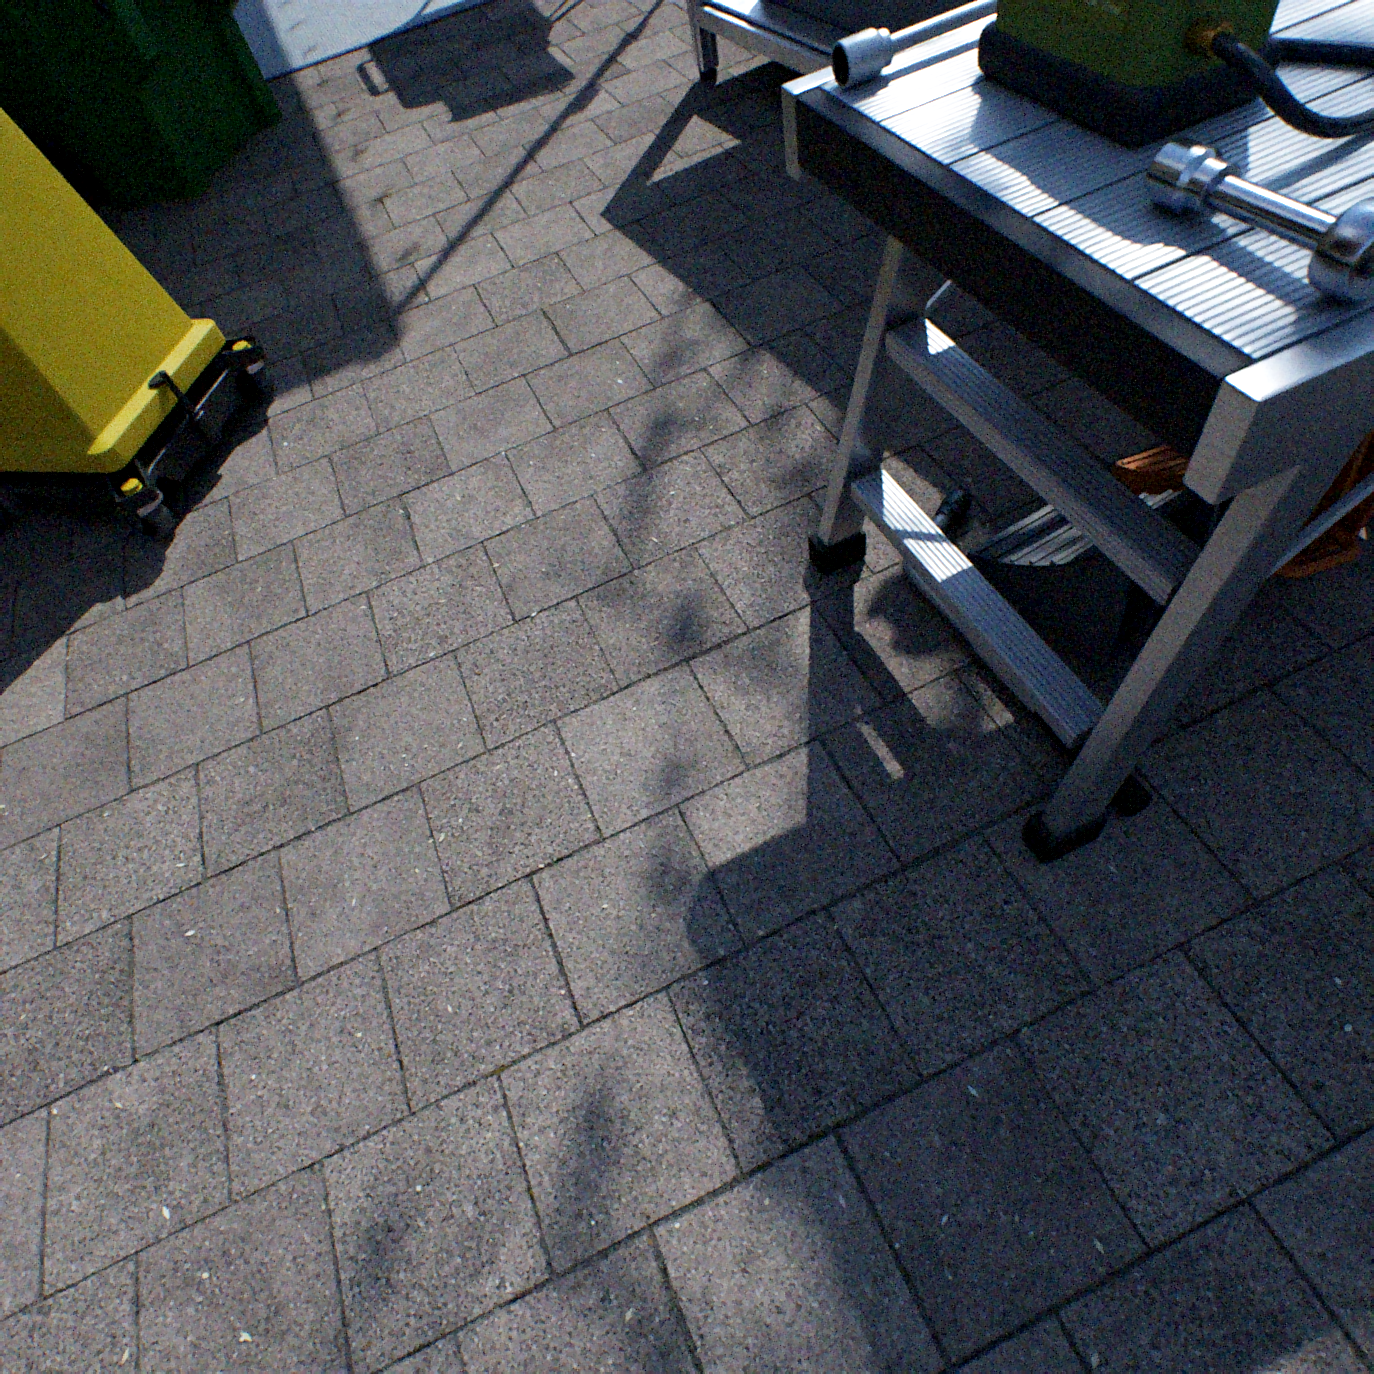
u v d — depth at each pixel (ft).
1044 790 2.661
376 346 4.827
